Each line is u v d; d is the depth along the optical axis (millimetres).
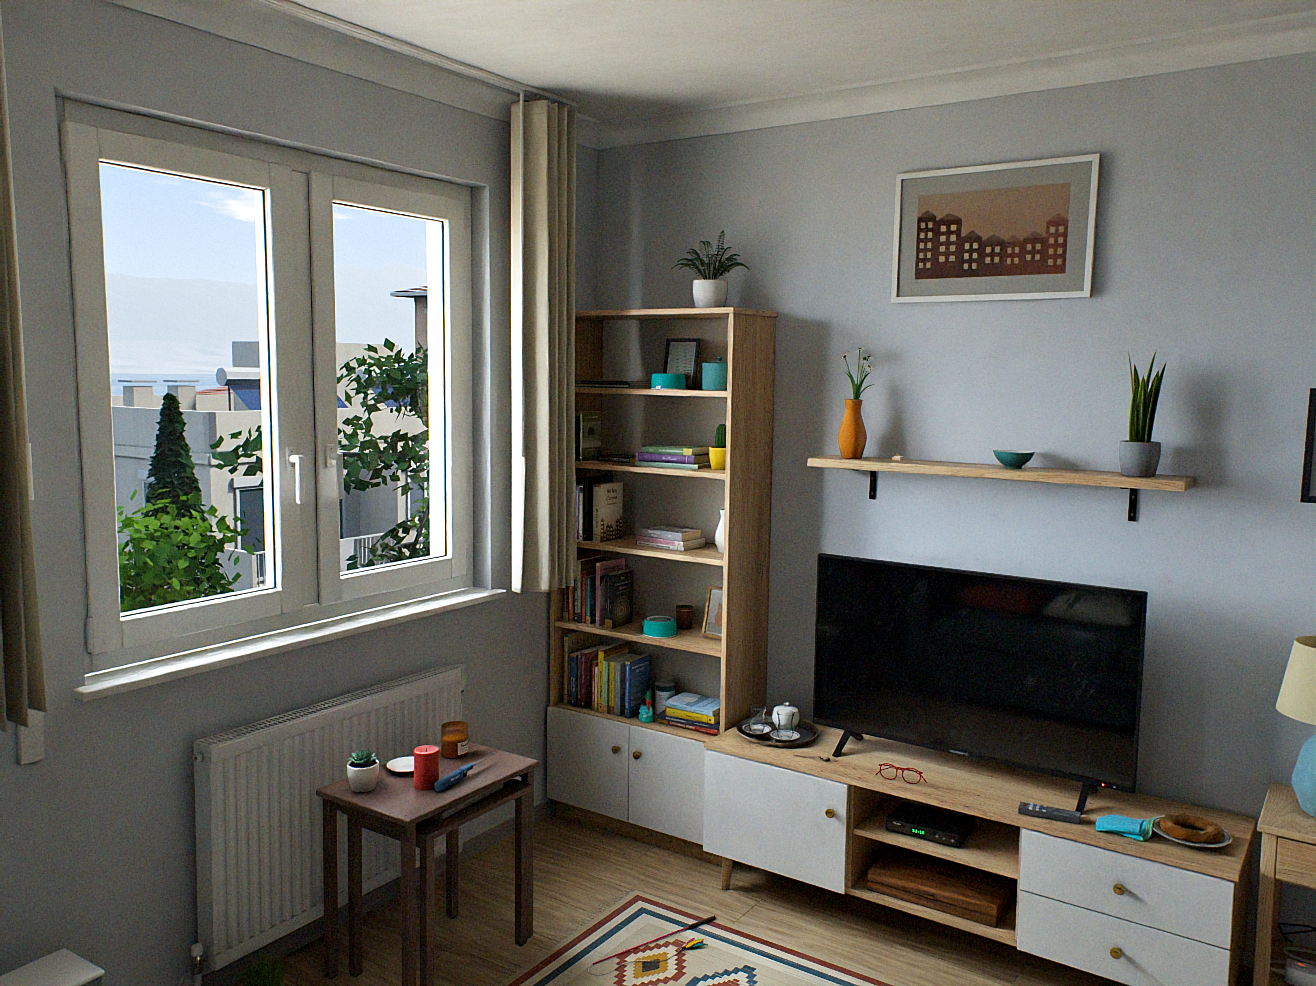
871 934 3271
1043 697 3068
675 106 3710
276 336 3016
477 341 3673
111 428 2650
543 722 4037
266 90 2868
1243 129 2880
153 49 2610
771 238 3678
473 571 3776
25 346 2416
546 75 3346
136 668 2729
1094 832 2843
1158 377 2987
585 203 4015
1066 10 2709
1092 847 2802
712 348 3832
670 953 3137
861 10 2714
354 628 3183
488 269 3617
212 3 2680
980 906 3031
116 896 2693
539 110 3482
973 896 3067
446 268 3551
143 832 2737
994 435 3309
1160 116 2986
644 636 3776
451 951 3144
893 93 3367
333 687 3199
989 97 3228
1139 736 3151
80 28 2468
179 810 2815
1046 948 2891
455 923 3299
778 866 3336
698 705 3770
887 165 3428
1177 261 2991
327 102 3030
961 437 3367
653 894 3493
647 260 3971
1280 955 2885
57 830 2559
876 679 3350
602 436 4142
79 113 2556
